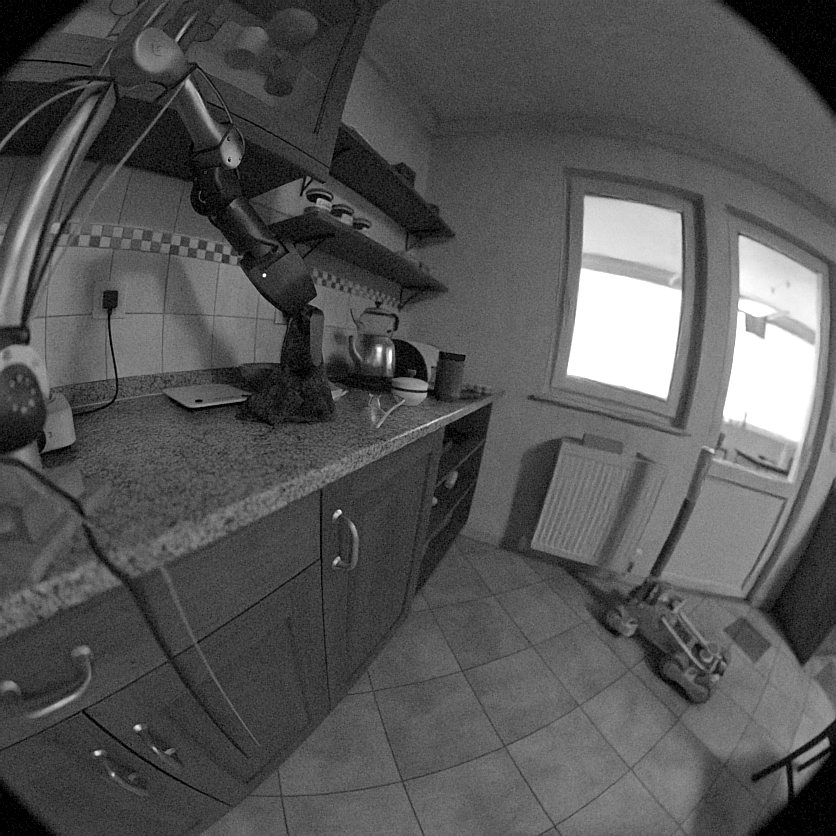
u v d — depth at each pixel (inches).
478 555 62.84
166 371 24.50
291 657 16.84
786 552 30.26
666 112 22.13
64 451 9.82
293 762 19.20
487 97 37.65
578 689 29.93
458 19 17.95
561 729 24.12
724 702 17.67
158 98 4.53
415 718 27.31
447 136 51.48
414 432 22.82
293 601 15.70
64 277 12.68
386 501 24.20
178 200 19.16
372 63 28.88
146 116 8.37
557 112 36.42
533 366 56.44
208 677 10.45
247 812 11.57
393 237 53.12
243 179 21.10
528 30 17.22
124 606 6.69
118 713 5.33
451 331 62.89
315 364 19.19
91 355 17.11
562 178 44.08
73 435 10.26
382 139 40.40
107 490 8.00
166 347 23.84
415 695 30.70
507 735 24.50
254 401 19.17
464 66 29.62
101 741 3.97
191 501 9.29
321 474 14.03
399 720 26.88
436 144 53.56
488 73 30.39
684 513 34.96
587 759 18.81
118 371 19.90
